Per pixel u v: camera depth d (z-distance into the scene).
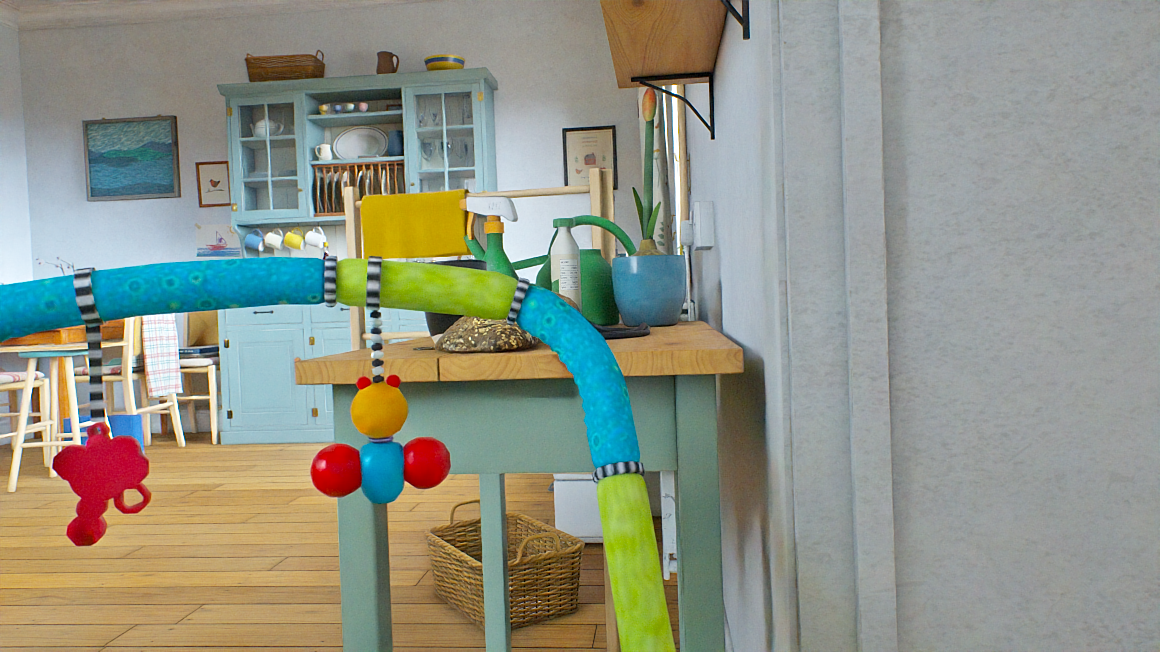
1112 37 0.621
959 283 0.638
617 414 0.611
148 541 2.778
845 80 0.630
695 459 0.812
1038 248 0.631
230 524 2.951
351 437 0.848
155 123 5.169
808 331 0.650
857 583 0.643
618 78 1.394
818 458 0.653
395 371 0.811
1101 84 0.623
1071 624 0.637
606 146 4.890
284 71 4.807
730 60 1.078
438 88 4.692
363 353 0.912
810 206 0.647
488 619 1.502
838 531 0.653
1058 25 0.625
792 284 0.651
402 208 1.814
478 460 0.845
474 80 4.669
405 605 2.096
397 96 4.924
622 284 1.316
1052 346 0.632
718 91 1.299
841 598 0.654
